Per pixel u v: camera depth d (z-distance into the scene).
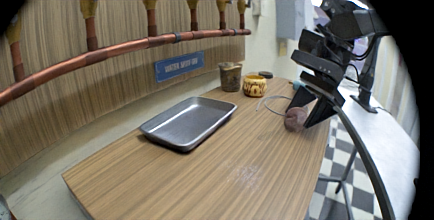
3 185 0.222
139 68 0.392
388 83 1.707
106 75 0.337
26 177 0.265
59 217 0.343
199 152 0.351
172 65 0.457
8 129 0.207
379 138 0.446
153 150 0.363
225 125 0.426
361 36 0.253
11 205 0.239
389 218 0.240
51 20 0.205
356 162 1.434
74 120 0.313
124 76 0.371
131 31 0.341
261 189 0.270
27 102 0.227
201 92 0.620
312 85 0.364
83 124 0.331
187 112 0.482
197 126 0.422
